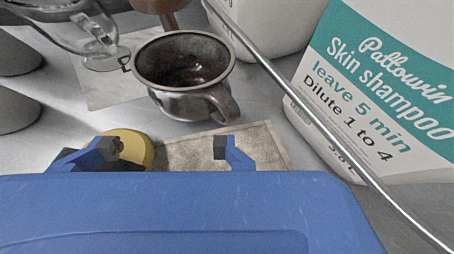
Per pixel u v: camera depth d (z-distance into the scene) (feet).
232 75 1.057
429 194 0.788
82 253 0.296
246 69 1.072
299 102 0.623
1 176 0.399
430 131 0.401
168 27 0.990
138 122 0.948
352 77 0.486
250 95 1.000
